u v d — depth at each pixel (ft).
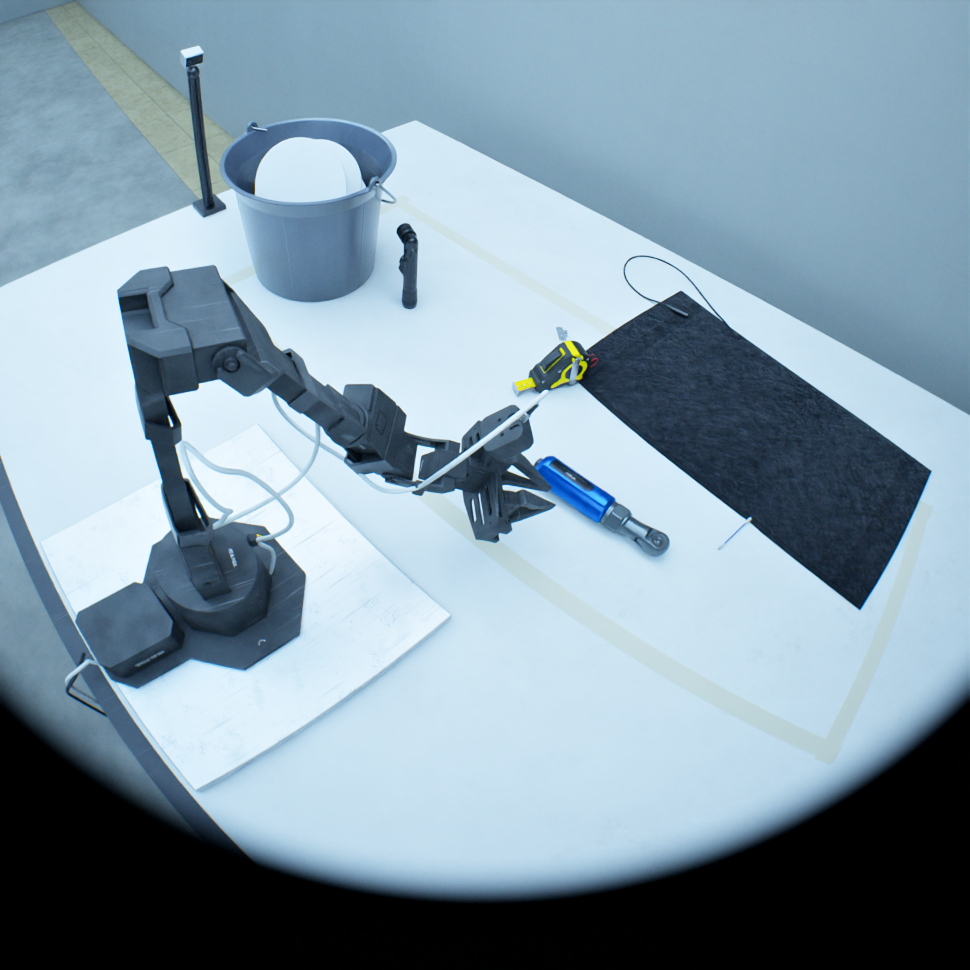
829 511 2.469
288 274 3.427
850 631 1.881
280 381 1.511
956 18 2.746
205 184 4.127
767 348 3.525
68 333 3.016
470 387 3.144
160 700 1.452
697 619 2.048
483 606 2.107
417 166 5.042
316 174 3.267
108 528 2.039
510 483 2.347
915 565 2.116
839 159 3.621
